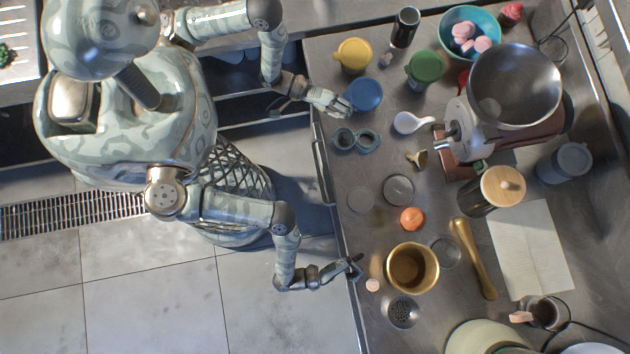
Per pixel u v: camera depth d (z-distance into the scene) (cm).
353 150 116.9
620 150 101.1
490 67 81.7
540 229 112.0
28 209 199.4
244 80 159.5
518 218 112.6
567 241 111.3
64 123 79.6
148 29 54.4
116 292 190.9
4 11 126.4
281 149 205.7
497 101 86.8
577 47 107.6
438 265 97.7
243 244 185.9
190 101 83.8
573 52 109.3
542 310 102.4
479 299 108.1
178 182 83.4
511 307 107.7
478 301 108.0
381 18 126.3
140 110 84.0
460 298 108.1
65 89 80.5
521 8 118.4
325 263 193.6
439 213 113.0
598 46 104.7
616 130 102.2
